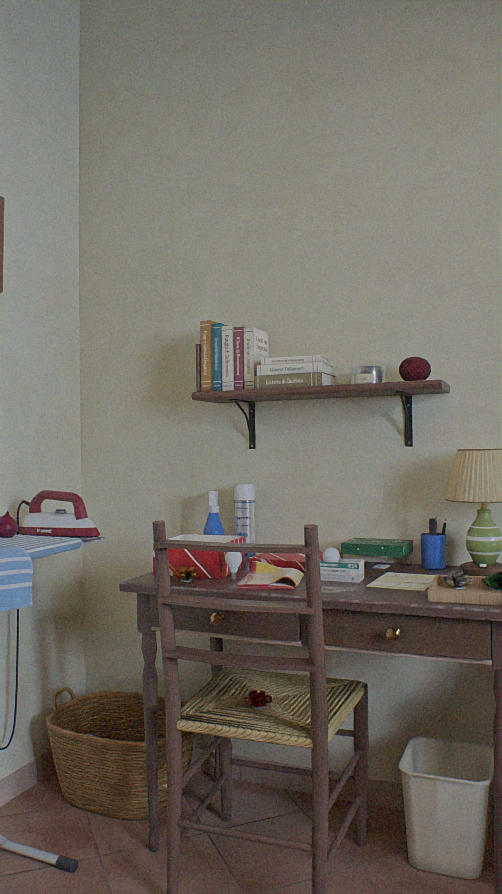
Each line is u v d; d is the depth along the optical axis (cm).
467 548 177.8
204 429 224.2
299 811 198.2
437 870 165.4
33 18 221.2
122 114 237.0
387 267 199.8
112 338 238.6
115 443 238.2
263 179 215.5
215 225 222.4
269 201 214.7
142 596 177.6
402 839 181.9
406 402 197.2
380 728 200.9
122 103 237.0
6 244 210.2
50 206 229.9
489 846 176.8
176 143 228.2
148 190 232.7
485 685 188.9
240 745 219.4
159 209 230.9
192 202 225.8
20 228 216.1
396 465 199.0
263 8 215.3
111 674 239.4
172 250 228.9
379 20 200.1
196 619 170.0
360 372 189.0
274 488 214.4
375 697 201.5
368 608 149.7
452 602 145.6
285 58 212.3
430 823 165.3
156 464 231.6
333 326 206.5
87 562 243.3
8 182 211.0
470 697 190.5
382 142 200.1
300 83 210.3
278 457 213.8
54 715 212.8
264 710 163.3
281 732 149.8
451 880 162.9
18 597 151.6
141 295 233.8
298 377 193.2
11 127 212.1
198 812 172.0
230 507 220.5
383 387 181.3
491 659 143.1
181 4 227.5
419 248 196.0
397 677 198.9
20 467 215.1
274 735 149.5
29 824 191.7
